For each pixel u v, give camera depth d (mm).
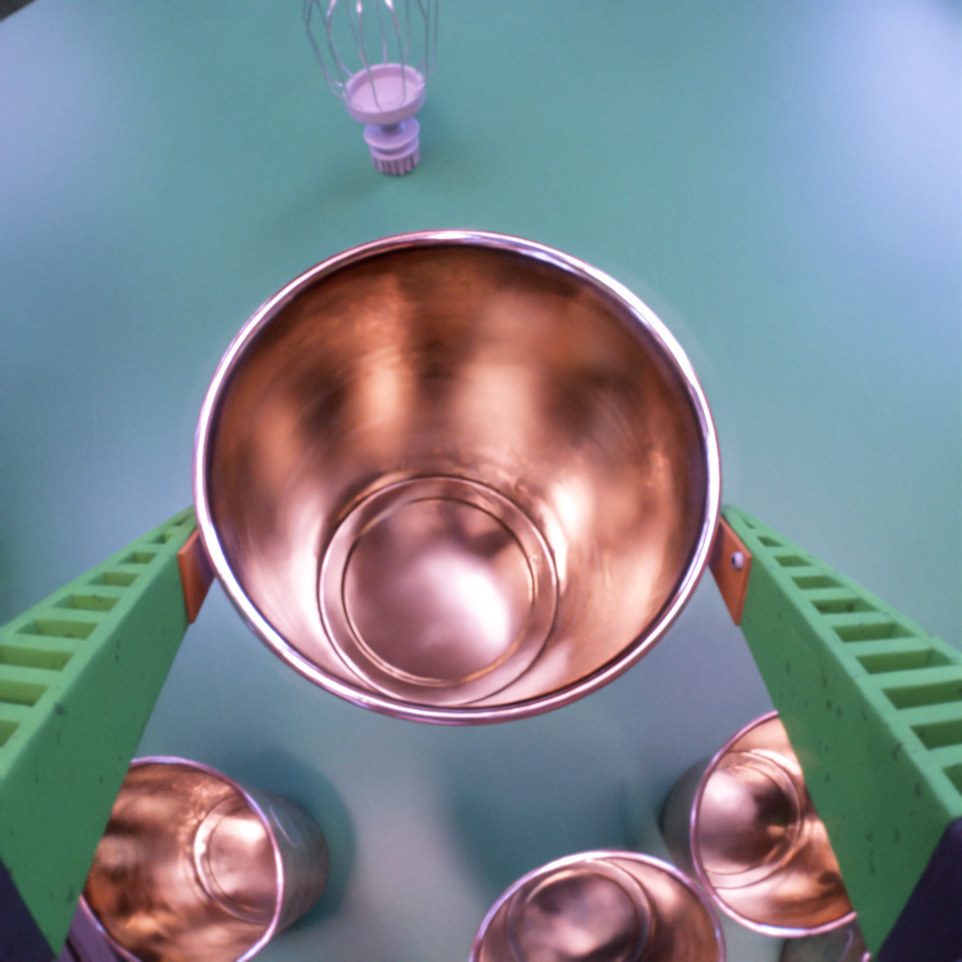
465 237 150
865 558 410
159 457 454
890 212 503
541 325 169
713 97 550
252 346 141
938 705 80
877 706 81
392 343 179
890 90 557
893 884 70
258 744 389
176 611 121
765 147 528
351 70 578
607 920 346
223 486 140
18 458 460
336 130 550
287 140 550
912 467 429
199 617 416
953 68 573
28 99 608
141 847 314
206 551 127
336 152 541
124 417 466
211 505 130
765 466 434
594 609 192
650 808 368
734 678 391
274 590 164
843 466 432
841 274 483
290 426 175
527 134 538
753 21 592
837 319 469
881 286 478
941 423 439
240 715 395
